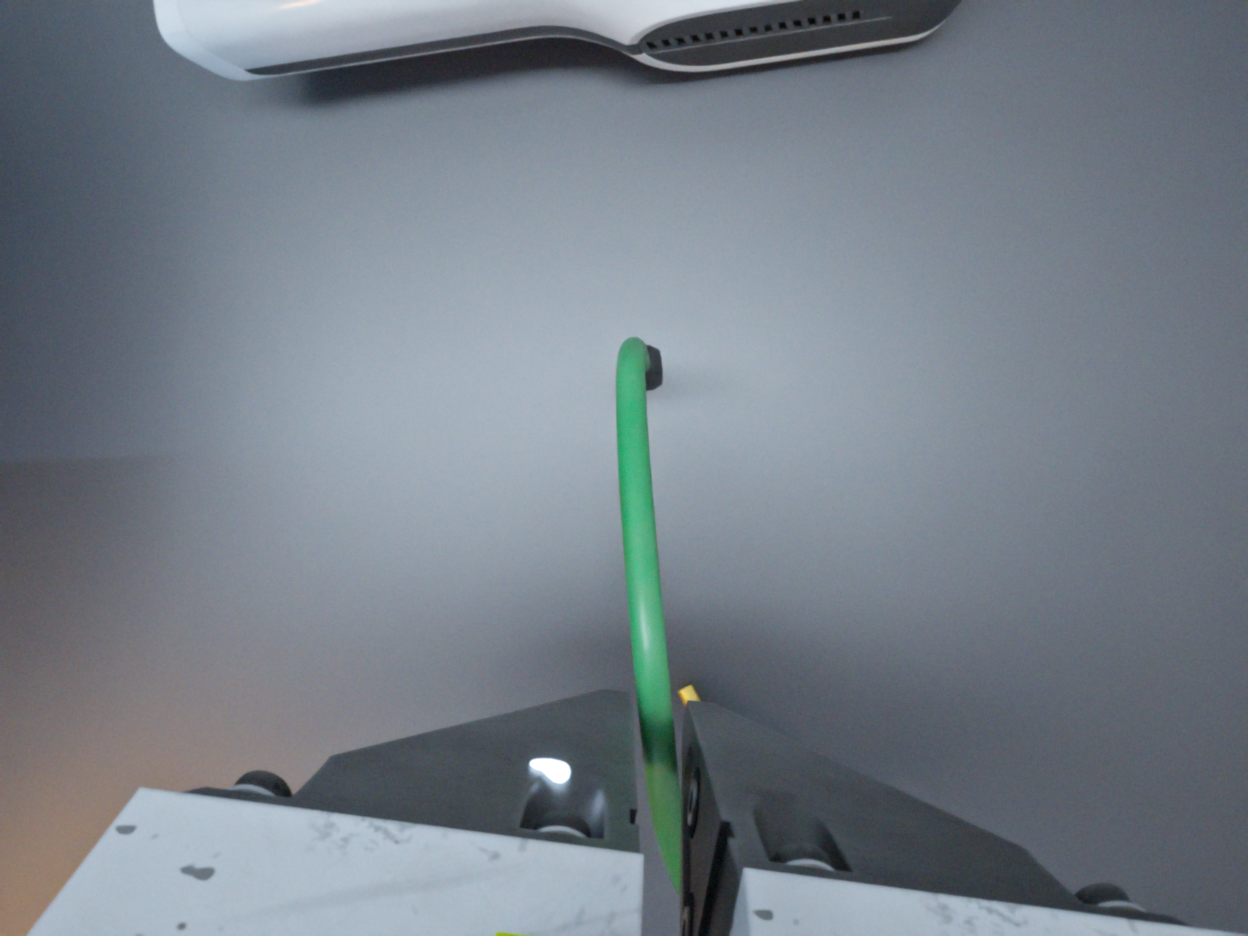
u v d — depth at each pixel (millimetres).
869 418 306
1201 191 298
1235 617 303
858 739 310
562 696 315
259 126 313
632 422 148
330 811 86
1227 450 301
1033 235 302
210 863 75
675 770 141
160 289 317
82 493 321
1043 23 299
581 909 76
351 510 316
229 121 313
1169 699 305
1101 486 303
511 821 89
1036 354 303
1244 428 301
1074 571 305
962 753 309
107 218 317
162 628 321
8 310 320
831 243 305
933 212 303
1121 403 302
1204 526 302
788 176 305
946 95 301
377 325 313
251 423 317
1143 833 307
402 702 318
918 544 307
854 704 310
